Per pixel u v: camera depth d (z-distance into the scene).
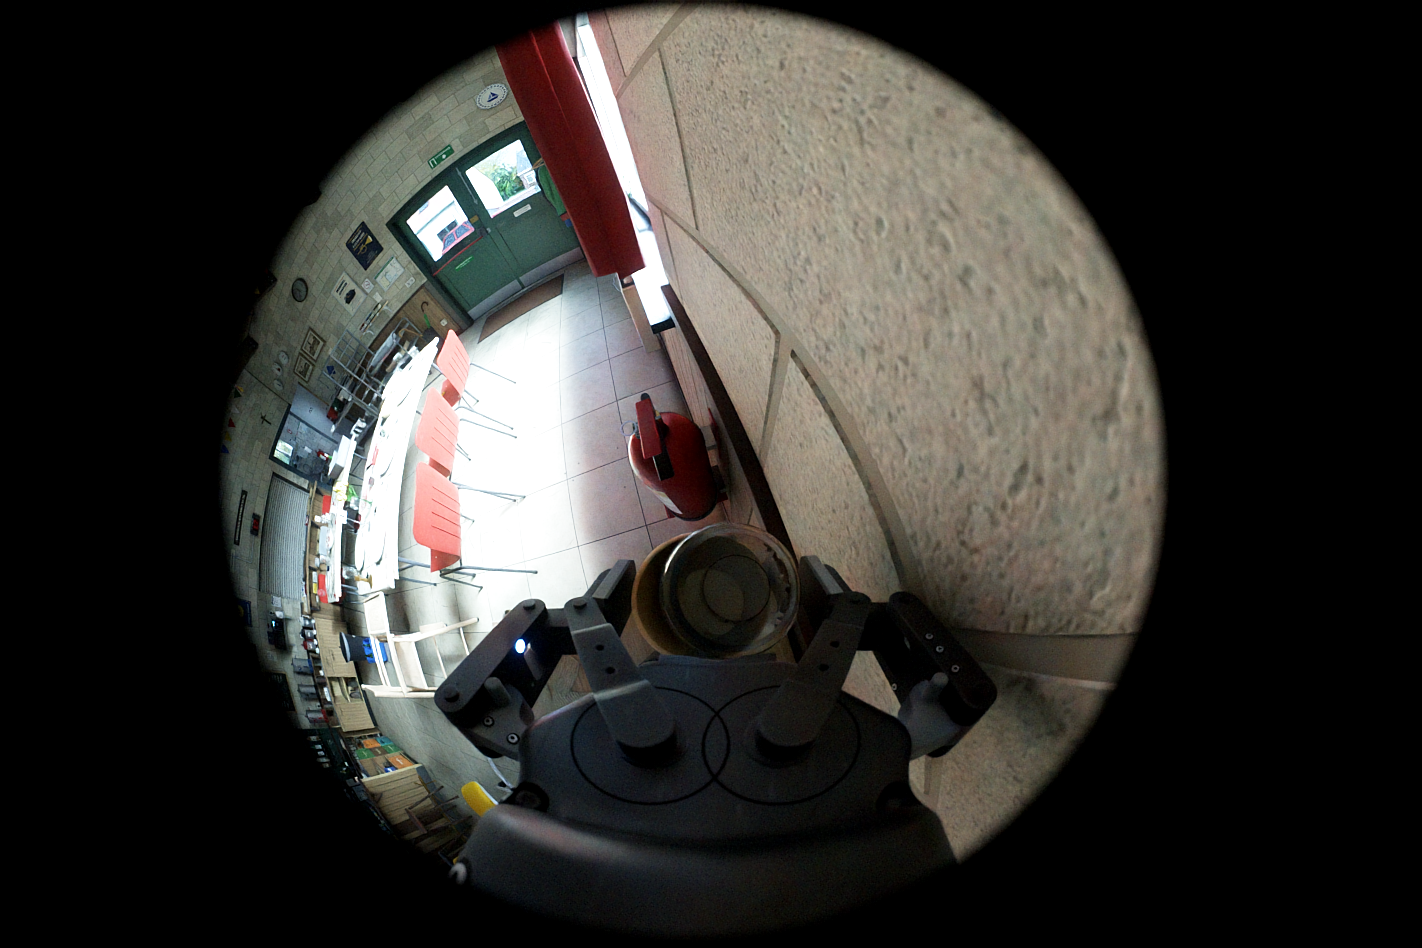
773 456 0.242
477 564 1.445
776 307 0.124
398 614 1.376
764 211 0.082
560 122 0.117
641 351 1.805
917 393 0.060
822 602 0.090
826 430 0.128
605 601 0.092
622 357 1.812
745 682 0.053
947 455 0.054
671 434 0.469
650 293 0.606
